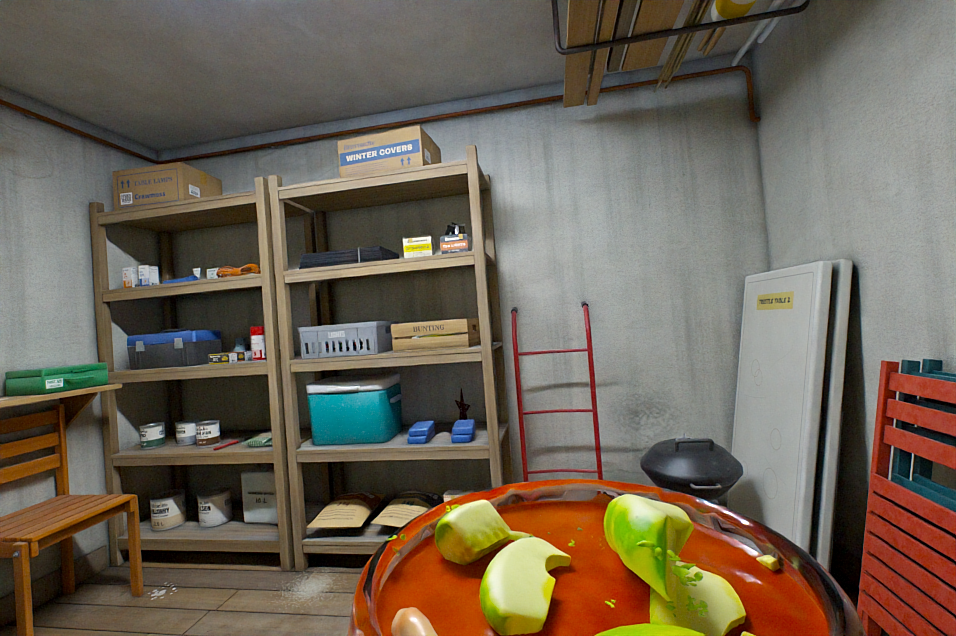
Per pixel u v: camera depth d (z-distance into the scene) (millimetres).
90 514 1768
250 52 1879
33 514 1811
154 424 2401
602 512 139
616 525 86
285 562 2081
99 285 2278
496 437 1905
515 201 2354
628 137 2252
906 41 1254
